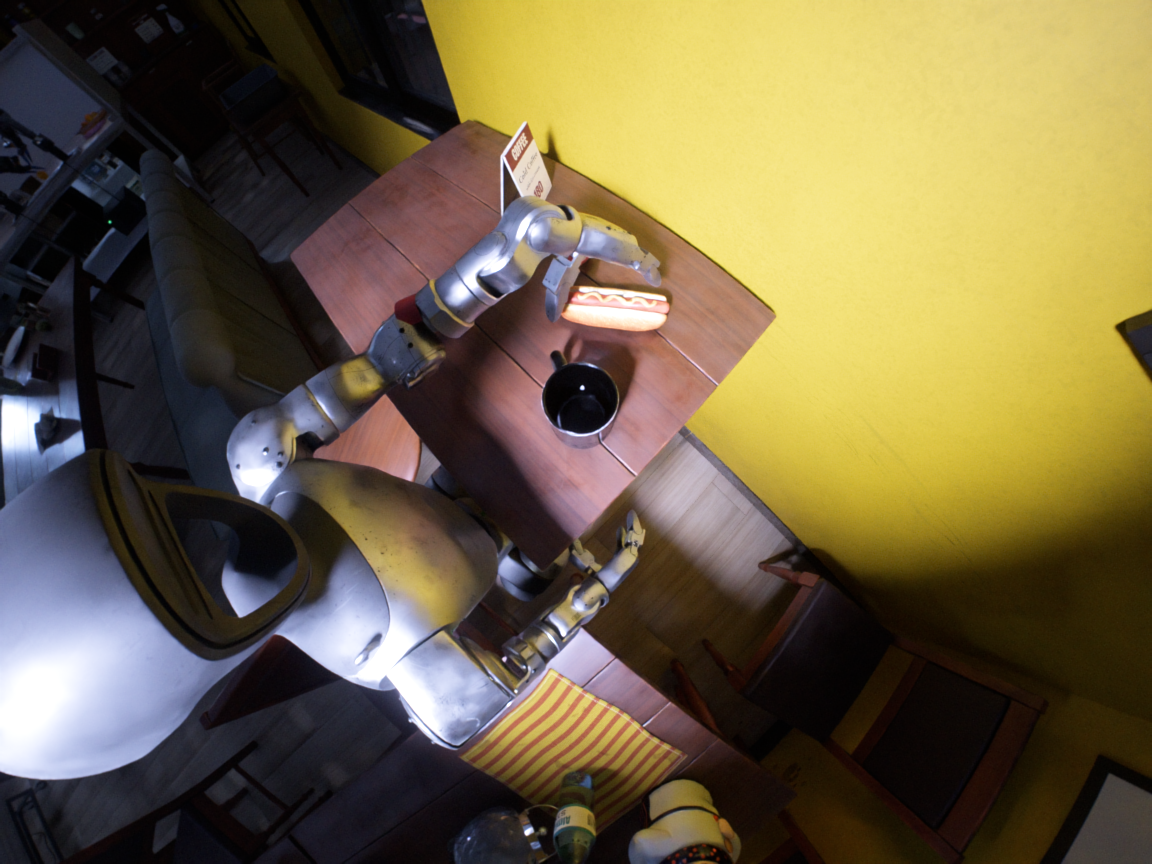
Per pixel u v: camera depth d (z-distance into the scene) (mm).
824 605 803
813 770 794
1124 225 107
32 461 616
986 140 152
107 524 60
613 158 515
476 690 214
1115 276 128
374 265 532
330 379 288
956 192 200
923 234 254
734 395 853
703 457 1358
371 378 321
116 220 1427
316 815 430
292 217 1718
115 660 50
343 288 524
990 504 376
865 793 601
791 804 740
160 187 709
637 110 397
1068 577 292
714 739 486
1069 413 214
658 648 1205
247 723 1075
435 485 637
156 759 965
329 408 284
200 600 91
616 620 1233
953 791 376
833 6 157
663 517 1313
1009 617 448
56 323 764
